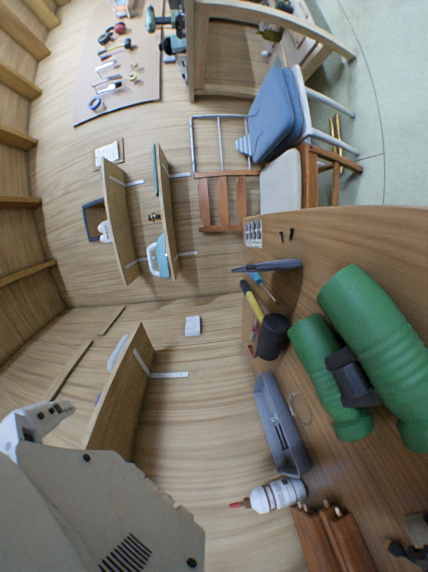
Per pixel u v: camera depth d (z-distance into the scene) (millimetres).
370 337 58
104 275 994
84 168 628
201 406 391
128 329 800
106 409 219
